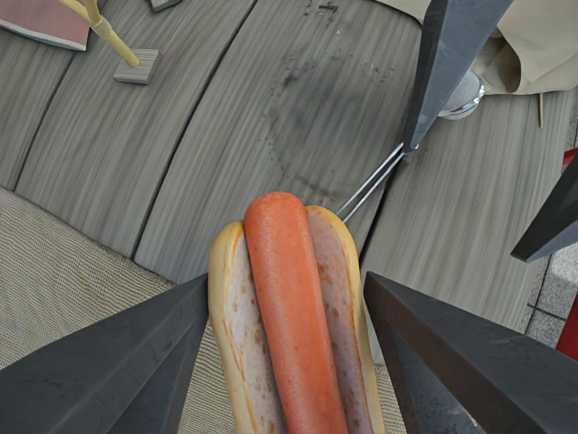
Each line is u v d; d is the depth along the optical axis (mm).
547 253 73
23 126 219
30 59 223
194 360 83
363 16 220
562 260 1042
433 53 68
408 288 83
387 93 216
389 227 210
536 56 183
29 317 206
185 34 221
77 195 215
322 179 213
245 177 213
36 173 217
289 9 221
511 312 206
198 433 200
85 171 216
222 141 215
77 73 221
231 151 214
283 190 213
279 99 216
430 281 208
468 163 212
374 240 210
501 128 214
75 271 208
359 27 219
